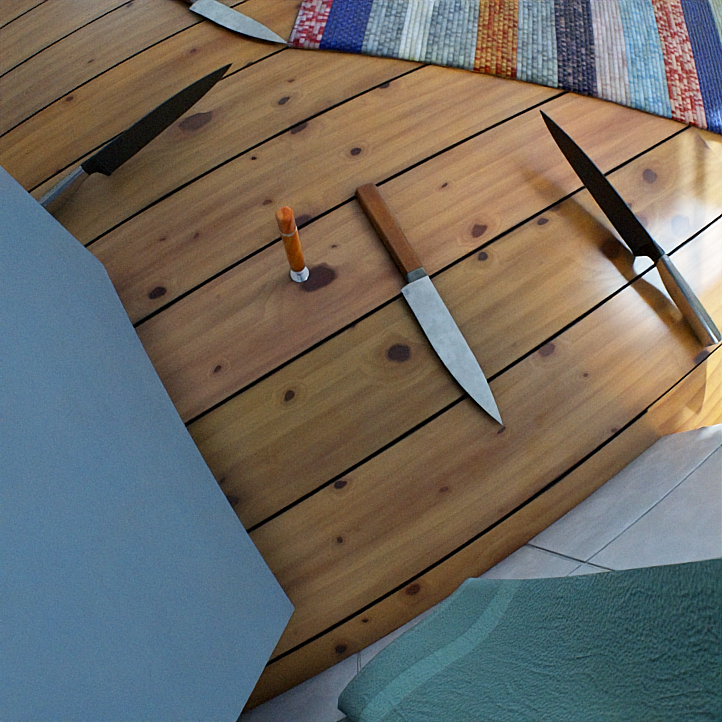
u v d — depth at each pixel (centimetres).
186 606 26.3
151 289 59.6
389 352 57.9
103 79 67.4
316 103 65.6
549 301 59.3
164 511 32.3
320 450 55.4
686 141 65.1
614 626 20.8
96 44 69.2
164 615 23.2
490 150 64.0
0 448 18.3
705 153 64.7
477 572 52.4
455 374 56.5
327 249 60.7
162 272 60.1
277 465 55.1
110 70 67.8
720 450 38.9
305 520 53.7
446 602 40.3
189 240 61.0
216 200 62.3
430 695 27.0
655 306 59.2
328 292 59.5
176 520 33.4
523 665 25.1
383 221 59.9
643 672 17.2
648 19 70.2
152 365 53.1
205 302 59.2
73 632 15.8
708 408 56.2
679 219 62.0
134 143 61.6
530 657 25.3
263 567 46.8
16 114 66.4
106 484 26.3
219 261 60.4
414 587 52.1
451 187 62.6
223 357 57.7
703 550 26.7
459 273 60.0
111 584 20.5
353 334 58.3
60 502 20.6
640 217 62.0
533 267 60.2
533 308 59.1
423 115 65.2
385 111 65.3
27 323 27.5
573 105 66.0
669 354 57.8
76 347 33.7
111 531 23.6
